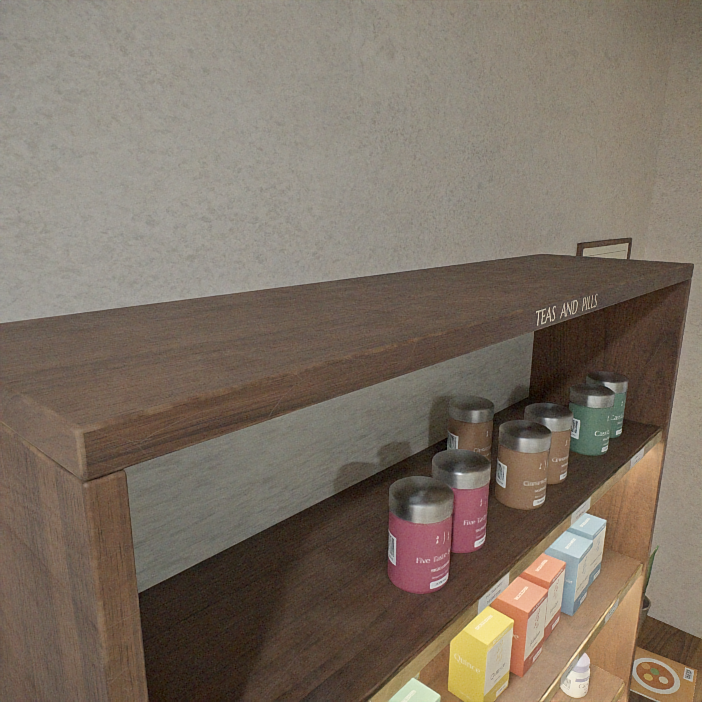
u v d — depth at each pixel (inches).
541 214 52.23
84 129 22.47
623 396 45.19
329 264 33.56
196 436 13.55
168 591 27.41
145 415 12.48
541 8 46.06
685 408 75.94
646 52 64.18
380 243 36.57
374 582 28.17
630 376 49.14
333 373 16.67
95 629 12.78
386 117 34.97
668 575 81.26
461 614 26.13
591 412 41.81
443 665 39.59
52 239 22.31
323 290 29.81
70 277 23.04
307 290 29.77
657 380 47.75
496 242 47.19
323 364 16.33
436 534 26.68
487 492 30.51
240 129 27.62
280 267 30.90
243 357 16.81
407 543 26.86
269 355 17.05
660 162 72.80
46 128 21.49
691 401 75.31
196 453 28.40
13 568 16.55
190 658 23.39
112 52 22.74
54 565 13.94
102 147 23.09
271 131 28.96
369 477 38.96
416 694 31.04
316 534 32.21
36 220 21.78
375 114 34.23
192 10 24.85
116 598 12.73
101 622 12.58
